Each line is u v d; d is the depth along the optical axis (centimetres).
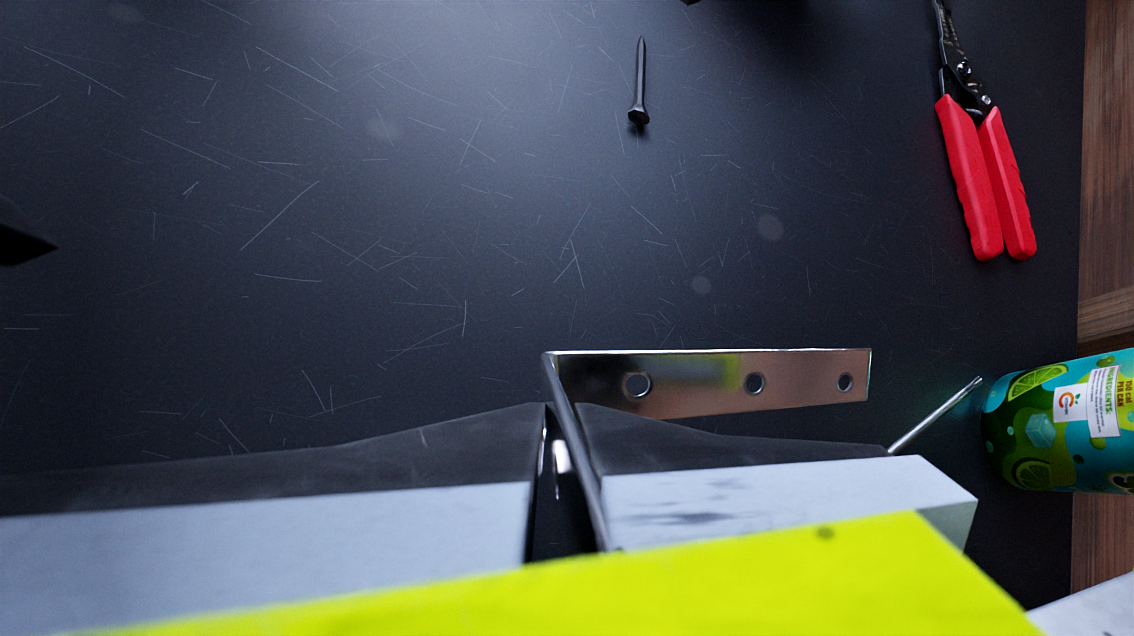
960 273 27.5
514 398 14.7
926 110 28.8
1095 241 50.1
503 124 16.0
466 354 14.2
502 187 15.6
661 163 18.8
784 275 20.9
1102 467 20.0
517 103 16.4
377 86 14.4
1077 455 20.7
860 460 5.6
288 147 13.0
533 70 16.9
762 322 19.9
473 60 15.9
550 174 16.5
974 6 34.3
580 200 16.9
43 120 10.9
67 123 11.0
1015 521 25.9
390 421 13.0
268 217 12.5
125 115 11.5
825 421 20.6
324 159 13.4
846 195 23.9
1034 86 36.8
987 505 24.9
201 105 12.3
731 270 19.6
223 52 12.7
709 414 13.5
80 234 10.8
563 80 17.4
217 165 12.2
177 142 11.9
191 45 12.4
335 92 13.8
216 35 12.7
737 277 19.7
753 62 22.3
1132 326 33.5
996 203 30.3
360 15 14.5
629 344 16.8
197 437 11.2
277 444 11.8
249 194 12.4
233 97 12.6
